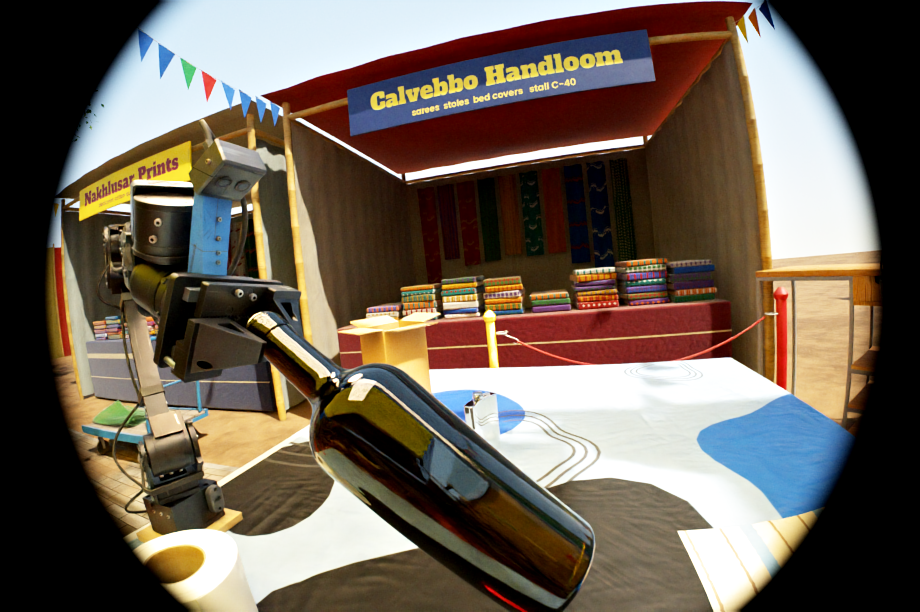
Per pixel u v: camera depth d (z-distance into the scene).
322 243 3.314
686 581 0.381
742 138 2.263
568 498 0.592
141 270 0.286
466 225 5.229
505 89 2.484
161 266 0.288
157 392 0.543
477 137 4.036
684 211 3.568
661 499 0.550
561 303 2.809
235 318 0.276
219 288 0.251
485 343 2.835
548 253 5.076
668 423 0.813
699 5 2.096
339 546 0.519
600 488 0.607
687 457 0.658
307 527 0.568
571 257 5.009
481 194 5.152
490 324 1.654
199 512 0.534
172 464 0.492
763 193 2.177
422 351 0.953
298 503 0.640
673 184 3.803
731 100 2.315
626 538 0.477
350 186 3.857
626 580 0.403
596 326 2.636
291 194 2.967
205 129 0.272
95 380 4.078
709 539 0.440
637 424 0.833
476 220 5.205
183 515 0.505
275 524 0.577
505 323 2.787
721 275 2.836
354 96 2.745
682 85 3.304
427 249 5.391
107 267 0.566
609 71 2.318
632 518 0.517
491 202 5.109
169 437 0.500
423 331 0.957
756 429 0.711
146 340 0.586
